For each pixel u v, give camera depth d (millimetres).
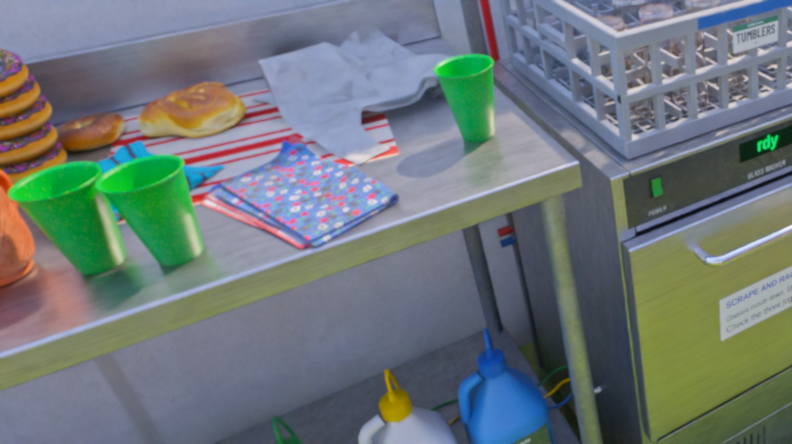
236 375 1648
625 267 1178
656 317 1236
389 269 1755
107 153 1111
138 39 1221
